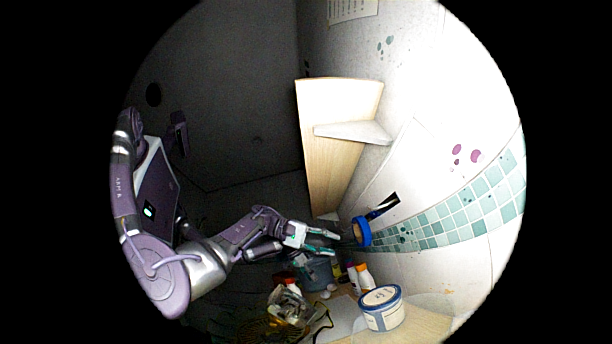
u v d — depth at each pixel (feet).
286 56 2.477
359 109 0.739
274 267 4.252
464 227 0.249
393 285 0.608
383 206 0.830
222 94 2.677
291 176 6.903
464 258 0.200
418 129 0.467
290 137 5.163
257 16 1.121
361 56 0.653
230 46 1.588
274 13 1.196
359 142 1.028
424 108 0.387
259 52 2.114
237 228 0.665
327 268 1.910
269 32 1.685
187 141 1.051
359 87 0.599
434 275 0.359
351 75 0.892
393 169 0.743
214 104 2.793
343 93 0.618
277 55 2.372
